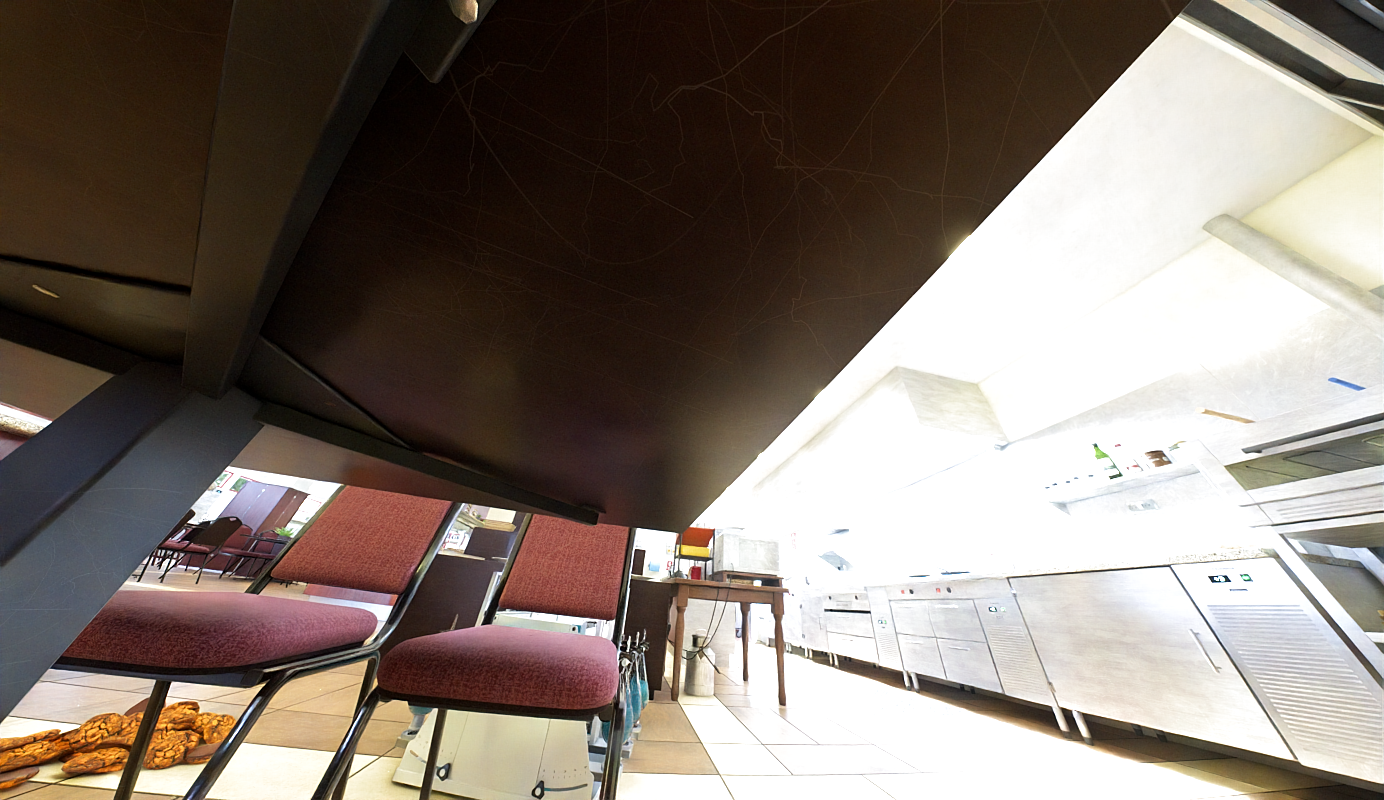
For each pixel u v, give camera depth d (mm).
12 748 651
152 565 5357
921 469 3531
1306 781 1194
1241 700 1139
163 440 251
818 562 5384
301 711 1158
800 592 4517
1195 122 1383
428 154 125
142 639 378
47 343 233
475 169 129
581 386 264
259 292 160
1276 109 1306
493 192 137
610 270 168
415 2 80
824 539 5339
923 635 2555
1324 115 1298
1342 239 1379
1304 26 768
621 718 516
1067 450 2351
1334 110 1264
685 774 1081
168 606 429
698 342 209
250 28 76
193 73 105
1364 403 994
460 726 904
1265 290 1579
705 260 159
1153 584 1422
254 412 315
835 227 139
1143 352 2021
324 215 150
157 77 106
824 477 3963
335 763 413
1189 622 1299
